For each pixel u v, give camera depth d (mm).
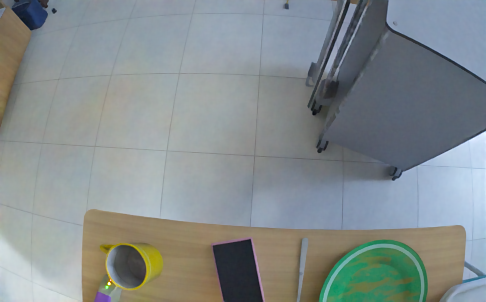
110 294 462
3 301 1110
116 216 549
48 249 1217
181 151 1346
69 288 1171
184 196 1297
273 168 1327
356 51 951
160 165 1331
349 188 1304
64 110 1406
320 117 1386
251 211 1282
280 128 1372
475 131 697
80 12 1588
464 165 1326
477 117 636
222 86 1425
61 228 1248
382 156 1184
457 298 467
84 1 1615
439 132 807
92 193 1296
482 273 751
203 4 1561
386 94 760
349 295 507
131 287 434
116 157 1340
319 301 490
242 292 506
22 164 1329
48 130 1378
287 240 540
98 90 1430
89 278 514
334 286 501
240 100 1406
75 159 1337
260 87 1423
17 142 1363
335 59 1018
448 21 516
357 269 516
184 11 1550
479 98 566
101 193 1296
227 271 516
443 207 1274
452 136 789
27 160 1335
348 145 1221
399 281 511
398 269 515
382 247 516
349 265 510
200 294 514
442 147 883
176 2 1570
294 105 1400
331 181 1312
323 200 1292
